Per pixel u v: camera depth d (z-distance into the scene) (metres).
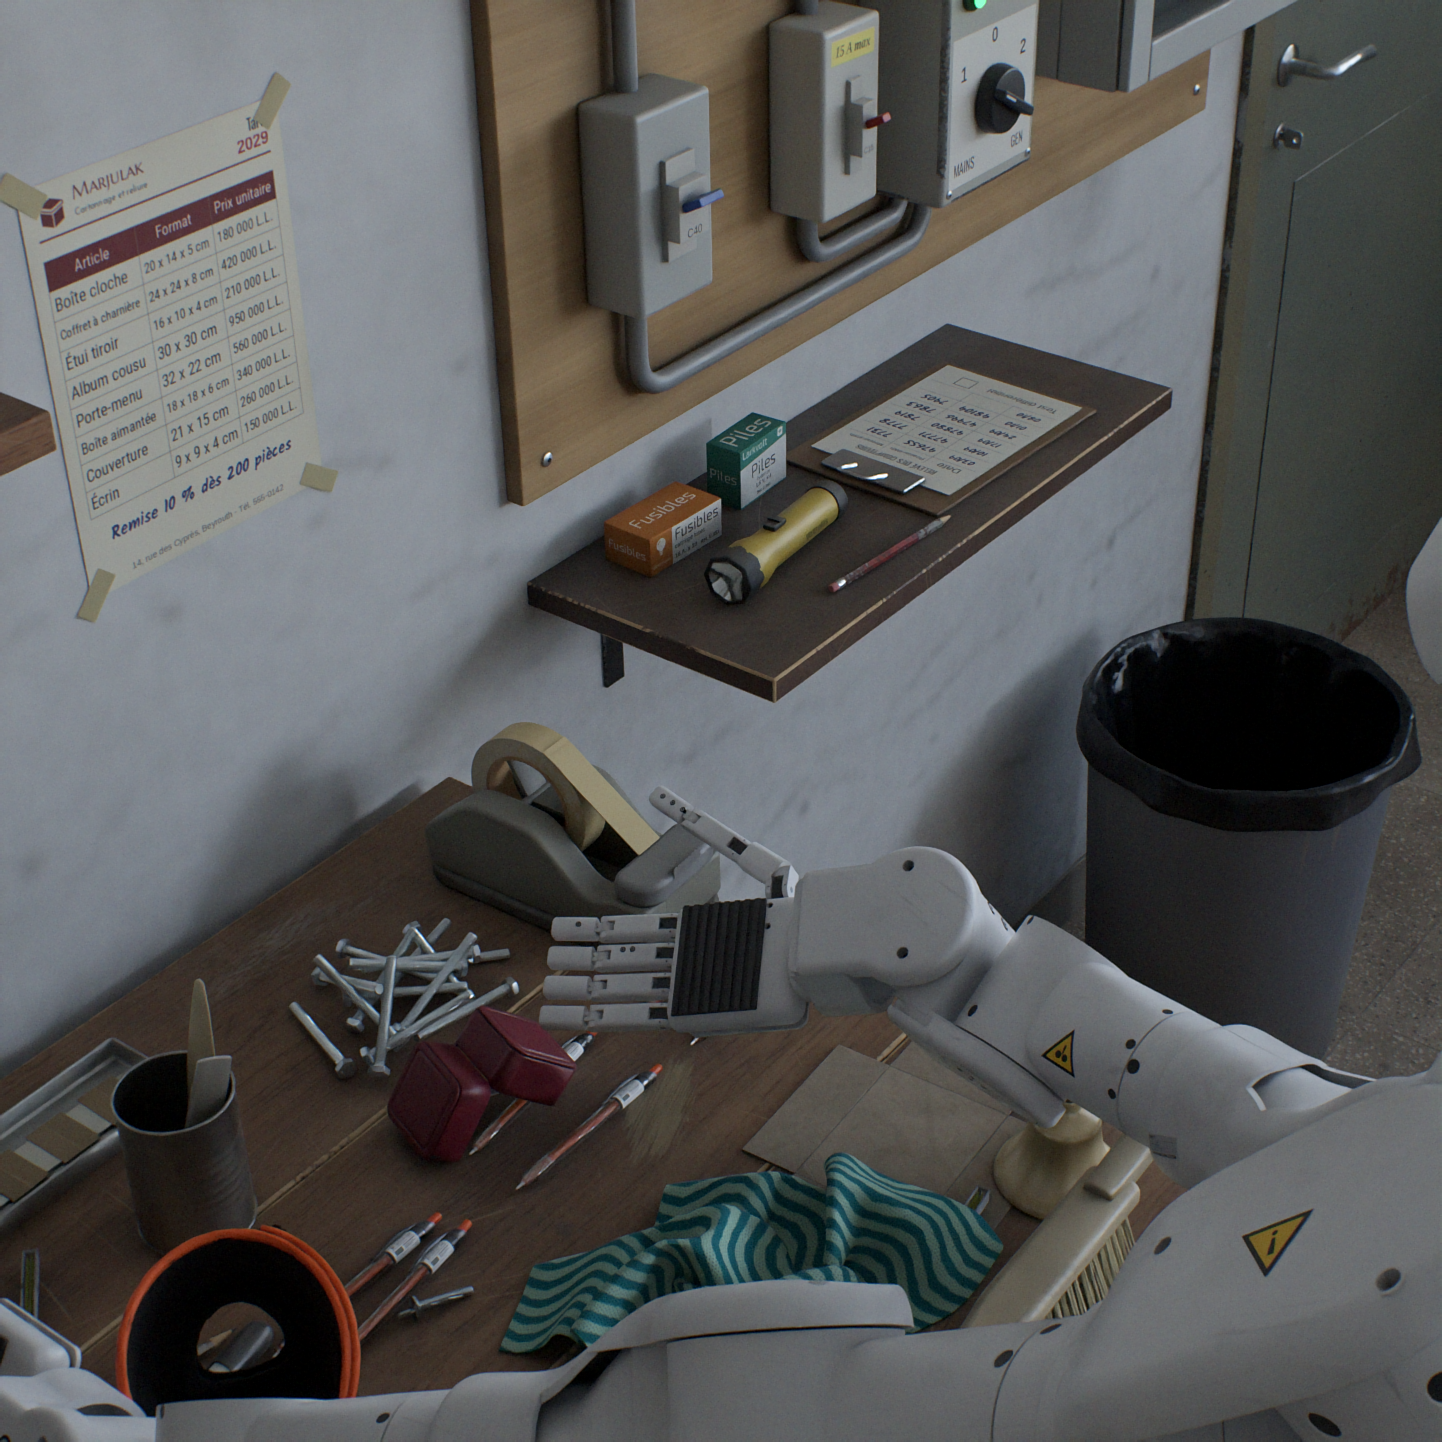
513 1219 1.481
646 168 1.745
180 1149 1.408
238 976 1.682
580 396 1.866
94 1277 1.445
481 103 1.682
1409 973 2.980
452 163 1.686
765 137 1.949
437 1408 0.940
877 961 1.349
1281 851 2.563
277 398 1.623
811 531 1.940
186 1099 1.479
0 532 1.469
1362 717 2.742
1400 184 3.186
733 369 2.024
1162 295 2.697
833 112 1.915
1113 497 2.771
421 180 1.667
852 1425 0.801
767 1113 1.558
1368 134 3.033
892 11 1.969
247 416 1.606
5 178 1.383
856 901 1.373
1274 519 3.219
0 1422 1.033
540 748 1.689
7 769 1.538
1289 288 2.991
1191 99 2.552
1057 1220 1.390
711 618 1.867
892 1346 0.812
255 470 1.629
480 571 1.867
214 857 1.727
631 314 1.807
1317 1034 2.784
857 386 2.208
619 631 1.875
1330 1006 2.775
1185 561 3.009
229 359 1.575
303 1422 0.963
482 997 1.637
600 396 1.886
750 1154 1.525
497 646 1.916
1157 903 2.655
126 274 1.481
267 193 1.553
